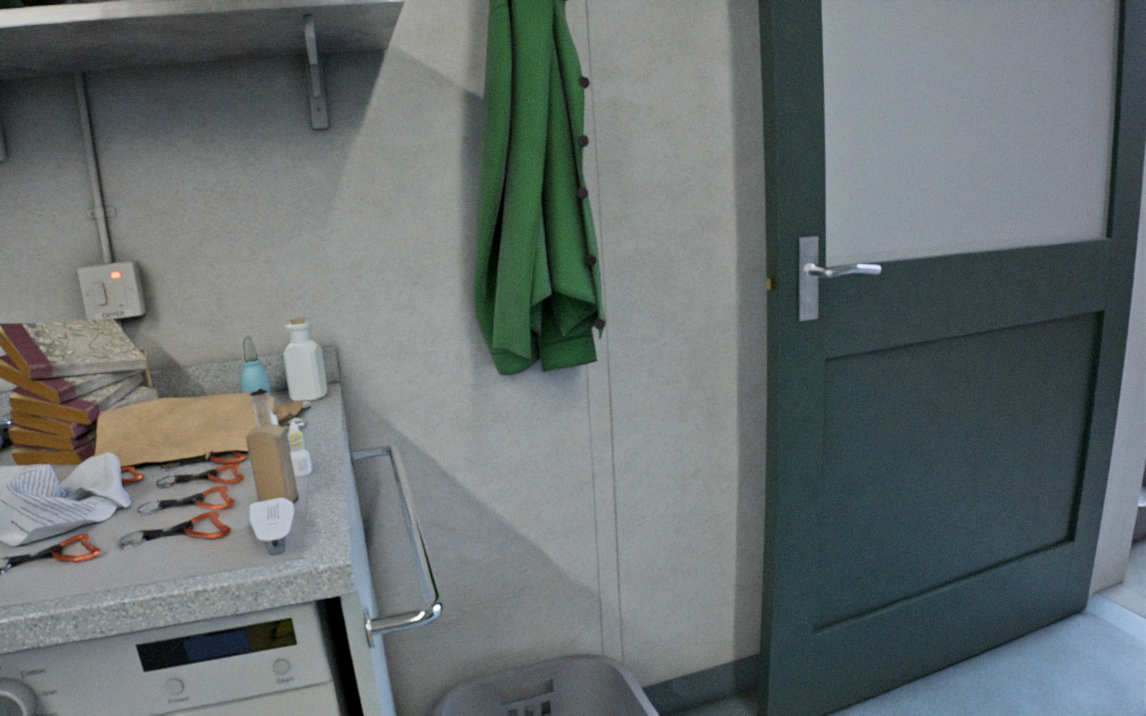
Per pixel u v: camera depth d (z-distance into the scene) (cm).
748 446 147.6
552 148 106.9
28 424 87.1
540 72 103.6
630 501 142.2
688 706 158.3
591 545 141.8
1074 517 166.4
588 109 123.1
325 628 72.1
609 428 137.4
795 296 124.7
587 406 135.1
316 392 108.8
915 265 131.9
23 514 64.6
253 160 109.5
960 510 152.3
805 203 121.5
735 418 145.2
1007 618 164.7
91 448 89.3
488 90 104.8
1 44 77.6
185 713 65.6
